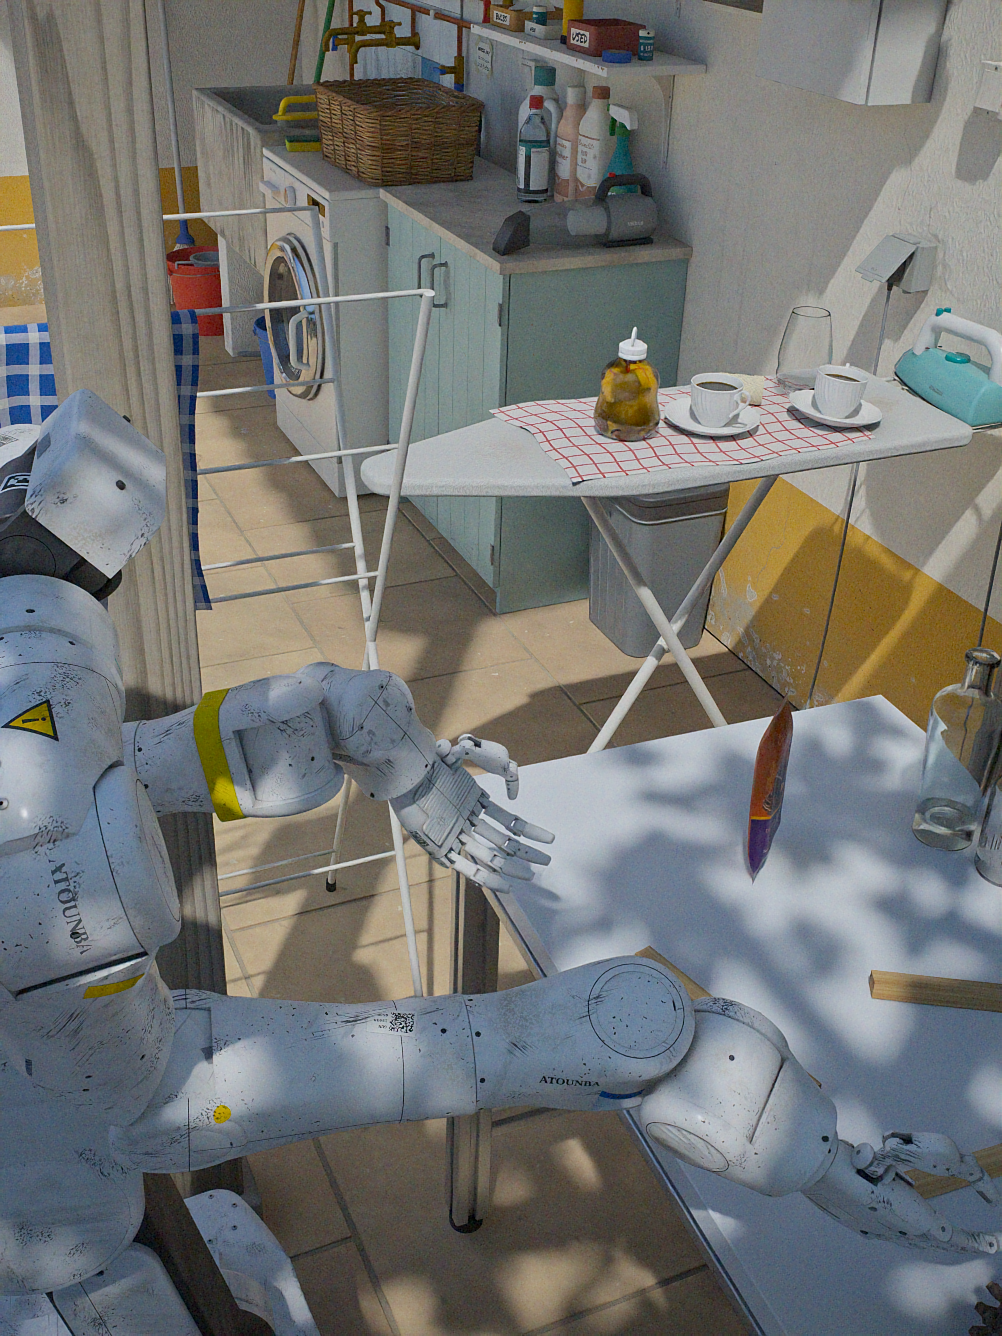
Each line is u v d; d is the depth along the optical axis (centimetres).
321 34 530.7
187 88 544.8
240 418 462.3
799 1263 112.1
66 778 70.5
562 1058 94.7
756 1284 110.4
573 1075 94.8
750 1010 98.4
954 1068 130.4
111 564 83.7
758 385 232.3
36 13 117.6
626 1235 199.9
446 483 205.2
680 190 326.7
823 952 143.2
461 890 169.4
